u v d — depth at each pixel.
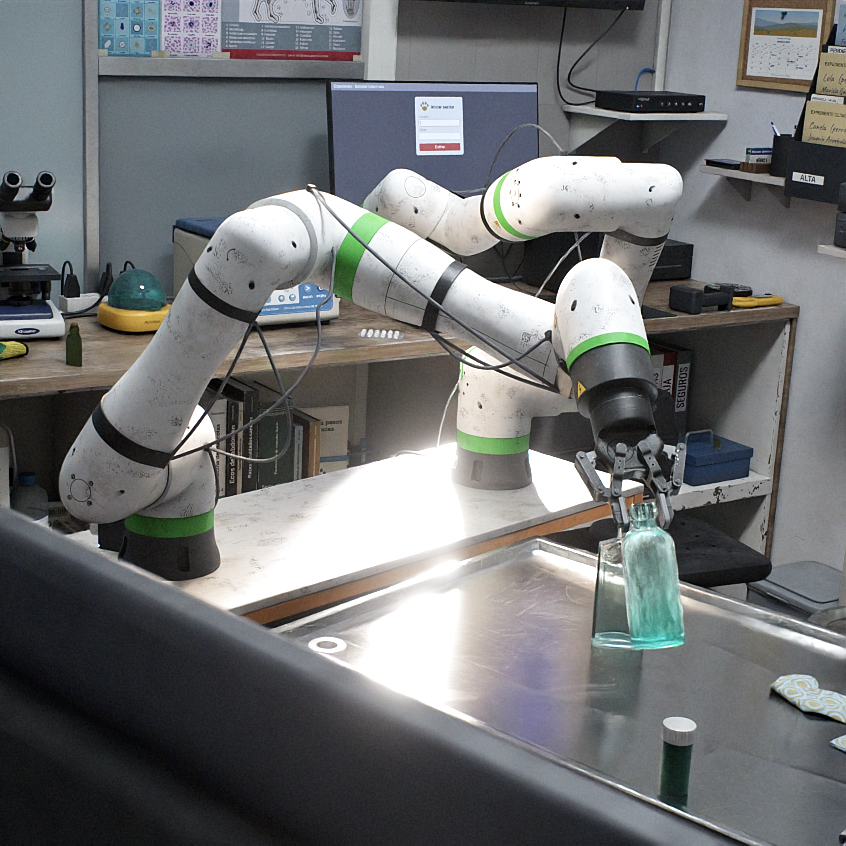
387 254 2.149
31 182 3.500
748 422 4.236
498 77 4.102
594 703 2.095
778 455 4.181
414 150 3.824
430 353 3.465
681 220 4.423
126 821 0.449
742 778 1.912
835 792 1.888
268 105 3.775
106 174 3.592
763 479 4.184
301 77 3.785
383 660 2.198
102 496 2.180
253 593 2.347
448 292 2.138
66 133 3.517
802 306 4.088
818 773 1.932
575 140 4.257
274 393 3.668
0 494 3.174
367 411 4.104
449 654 2.228
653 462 1.891
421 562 2.568
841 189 3.524
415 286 2.020
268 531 2.615
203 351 2.090
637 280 2.772
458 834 0.383
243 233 2.015
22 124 3.457
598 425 1.915
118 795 0.451
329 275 2.180
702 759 1.955
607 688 2.143
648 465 1.889
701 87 4.304
